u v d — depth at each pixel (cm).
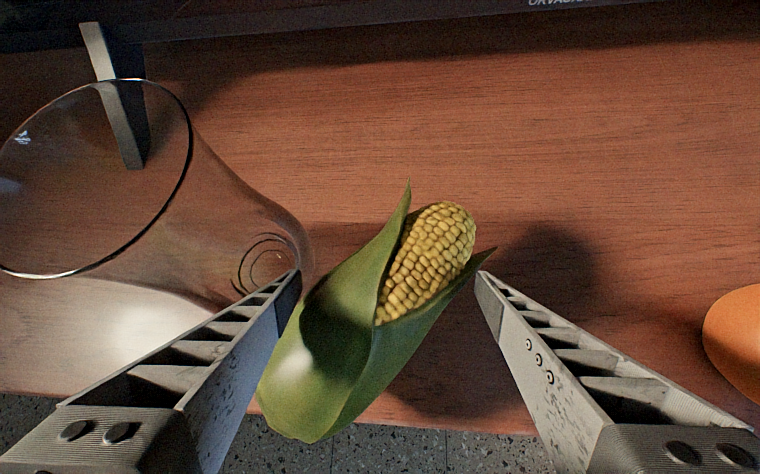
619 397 7.2
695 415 6.6
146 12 23.1
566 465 7.3
